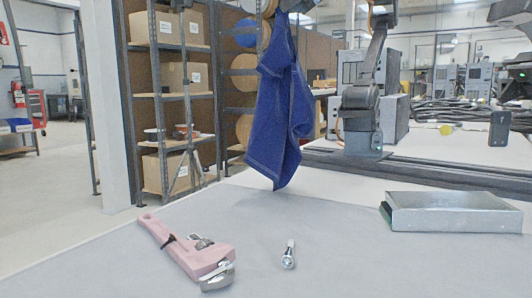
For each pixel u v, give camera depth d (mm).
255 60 3217
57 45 9321
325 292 401
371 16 1076
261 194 746
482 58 8843
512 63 623
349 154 898
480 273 434
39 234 2268
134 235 560
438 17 9854
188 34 2681
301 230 565
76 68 8200
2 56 4637
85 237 2212
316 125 4125
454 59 9727
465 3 9480
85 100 2910
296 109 642
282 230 567
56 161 4388
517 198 686
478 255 477
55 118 9427
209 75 3508
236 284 420
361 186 794
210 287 398
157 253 500
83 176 3661
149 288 415
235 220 610
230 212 648
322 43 6221
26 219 2525
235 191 769
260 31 3039
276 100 673
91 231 2301
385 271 442
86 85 5688
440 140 1352
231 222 602
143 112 2816
